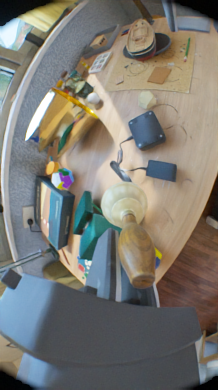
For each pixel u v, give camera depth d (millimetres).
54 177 371
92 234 240
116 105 296
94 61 299
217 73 120
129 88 261
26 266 645
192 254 837
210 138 184
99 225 259
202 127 189
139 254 56
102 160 346
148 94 206
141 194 187
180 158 230
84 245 265
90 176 378
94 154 360
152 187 275
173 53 158
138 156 284
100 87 317
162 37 134
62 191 425
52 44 212
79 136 313
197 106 182
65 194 402
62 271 772
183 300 870
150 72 216
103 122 328
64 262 559
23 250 599
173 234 256
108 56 263
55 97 199
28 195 541
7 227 431
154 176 229
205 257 769
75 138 308
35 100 354
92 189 379
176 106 210
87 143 372
